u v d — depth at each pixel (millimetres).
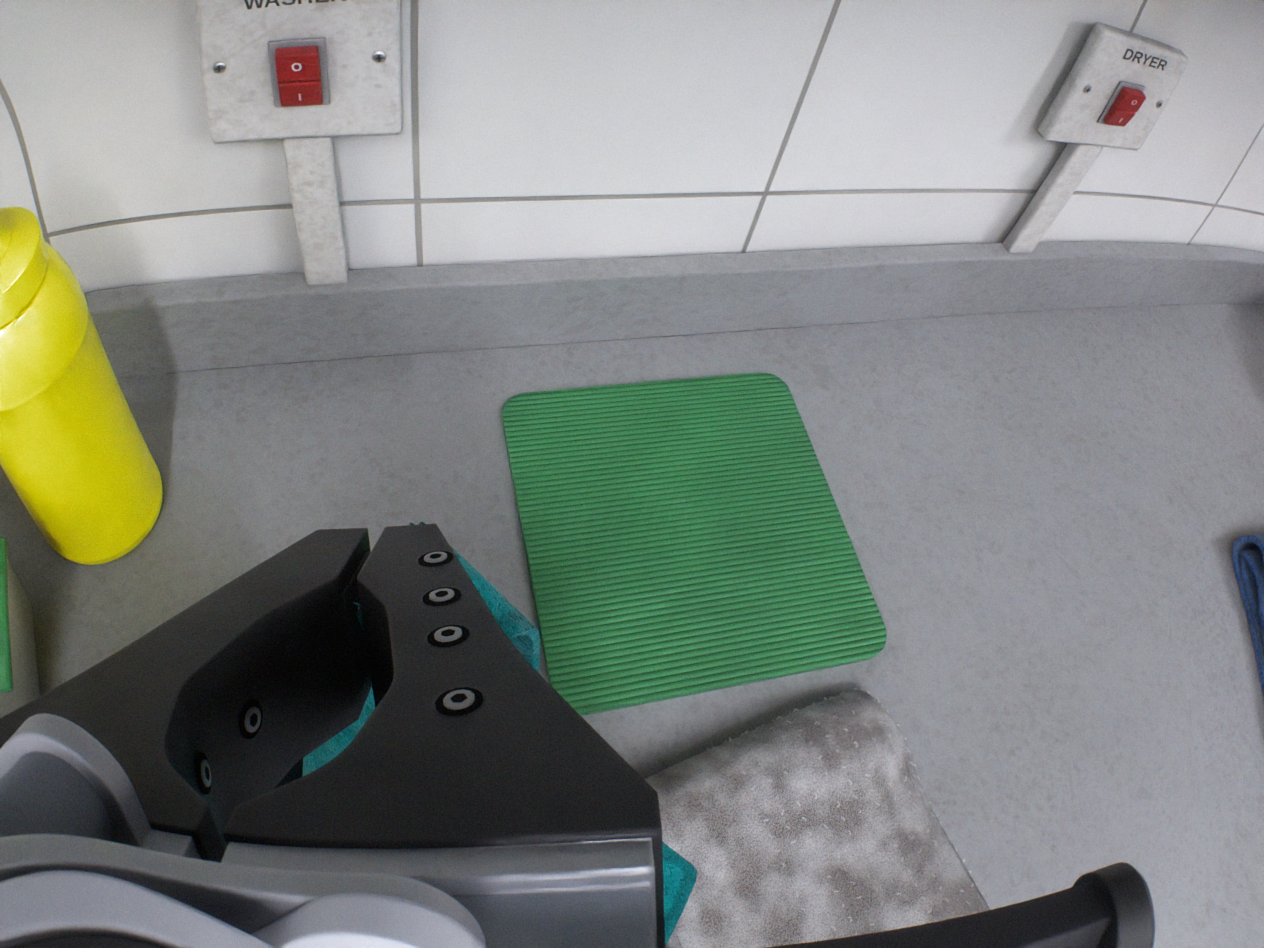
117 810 70
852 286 569
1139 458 586
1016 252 589
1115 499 561
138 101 357
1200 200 615
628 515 482
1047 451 573
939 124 496
